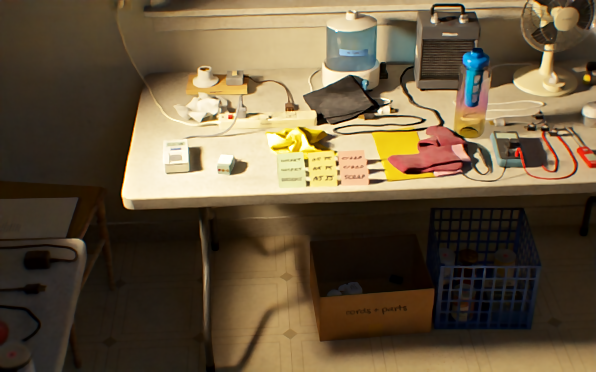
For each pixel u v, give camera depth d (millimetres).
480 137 2814
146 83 3083
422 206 3598
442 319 3209
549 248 3552
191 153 2745
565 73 3111
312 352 3091
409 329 3148
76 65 3174
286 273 3433
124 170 3423
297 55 3202
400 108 2965
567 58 3272
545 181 2614
